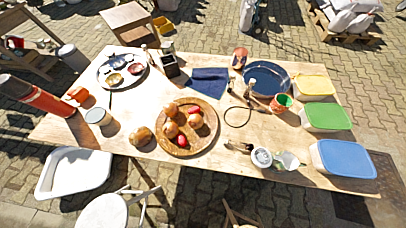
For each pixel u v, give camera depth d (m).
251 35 2.290
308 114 0.567
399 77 1.750
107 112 0.625
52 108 0.570
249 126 0.618
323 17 2.279
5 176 1.222
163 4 2.649
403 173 1.179
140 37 1.613
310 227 1.007
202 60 0.857
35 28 2.531
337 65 1.881
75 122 0.645
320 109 0.581
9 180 1.206
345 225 1.008
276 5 2.834
